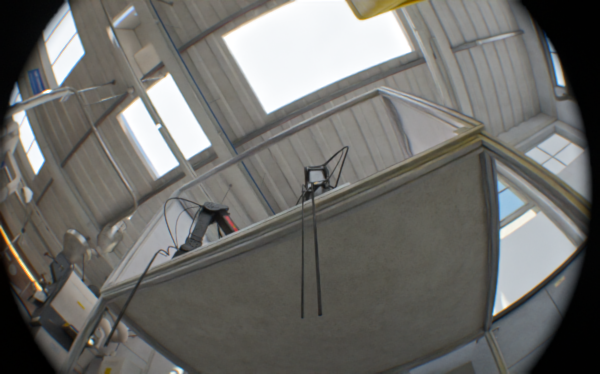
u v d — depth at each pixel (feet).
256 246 2.180
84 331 2.145
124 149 12.127
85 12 8.480
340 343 2.943
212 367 3.423
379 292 2.517
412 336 2.926
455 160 1.781
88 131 11.418
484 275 2.460
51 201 13.924
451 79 9.750
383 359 3.186
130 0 8.653
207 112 11.100
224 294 2.581
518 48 8.714
